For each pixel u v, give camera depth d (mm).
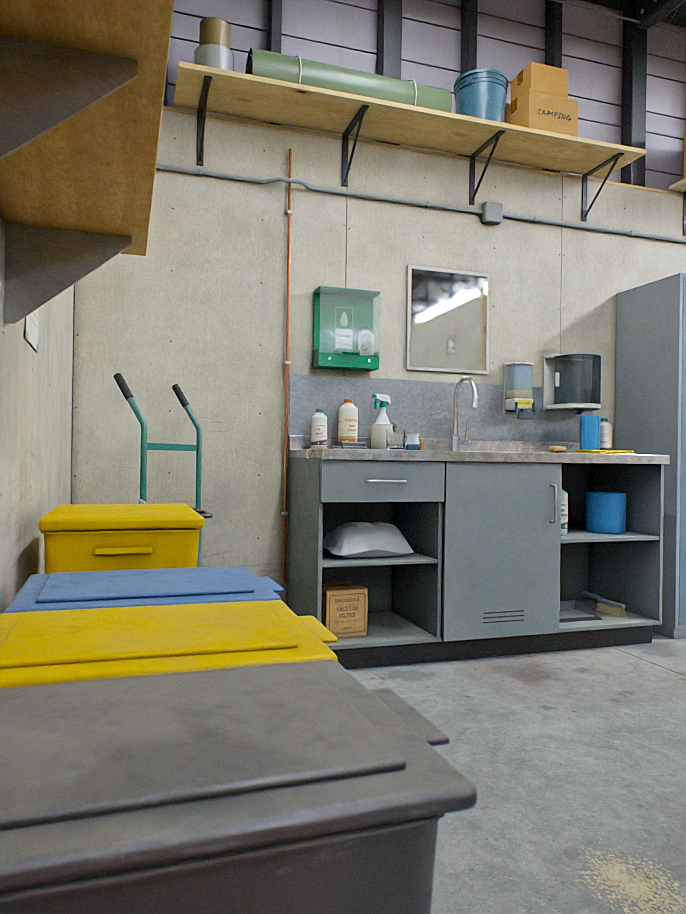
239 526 3090
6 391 1265
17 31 662
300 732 575
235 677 716
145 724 587
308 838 467
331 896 476
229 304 3073
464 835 1548
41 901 413
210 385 3047
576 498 3630
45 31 661
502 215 3479
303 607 2863
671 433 3331
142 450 2485
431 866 516
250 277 3102
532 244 3562
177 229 3001
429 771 523
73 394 2871
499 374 3503
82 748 537
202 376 3036
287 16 3253
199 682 698
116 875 422
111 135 874
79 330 2877
